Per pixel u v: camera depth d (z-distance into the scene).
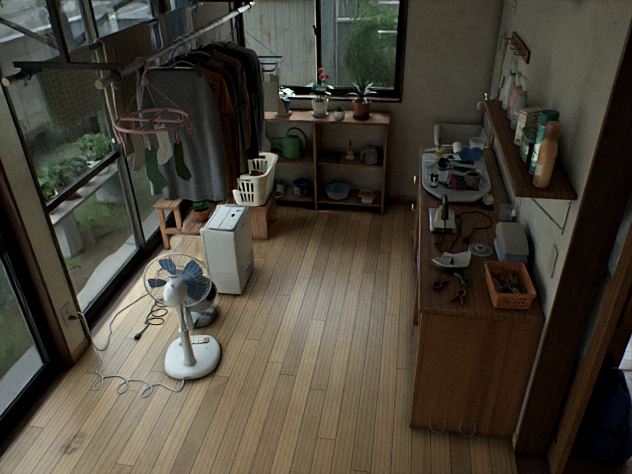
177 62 2.666
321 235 4.123
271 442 2.507
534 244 2.368
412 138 4.274
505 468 2.370
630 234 1.709
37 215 2.588
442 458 2.418
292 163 4.565
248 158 3.387
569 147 1.965
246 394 2.761
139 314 3.334
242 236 3.399
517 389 2.328
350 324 3.220
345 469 2.378
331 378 2.847
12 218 2.455
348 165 4.209
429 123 4.187
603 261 1.856
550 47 2.335
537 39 2.588
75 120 2.412
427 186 3.075
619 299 1.782
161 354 3.025
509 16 3.390
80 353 3.018
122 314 3.337
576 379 2.136
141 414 2.661
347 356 2.987
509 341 2.196
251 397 2.743
